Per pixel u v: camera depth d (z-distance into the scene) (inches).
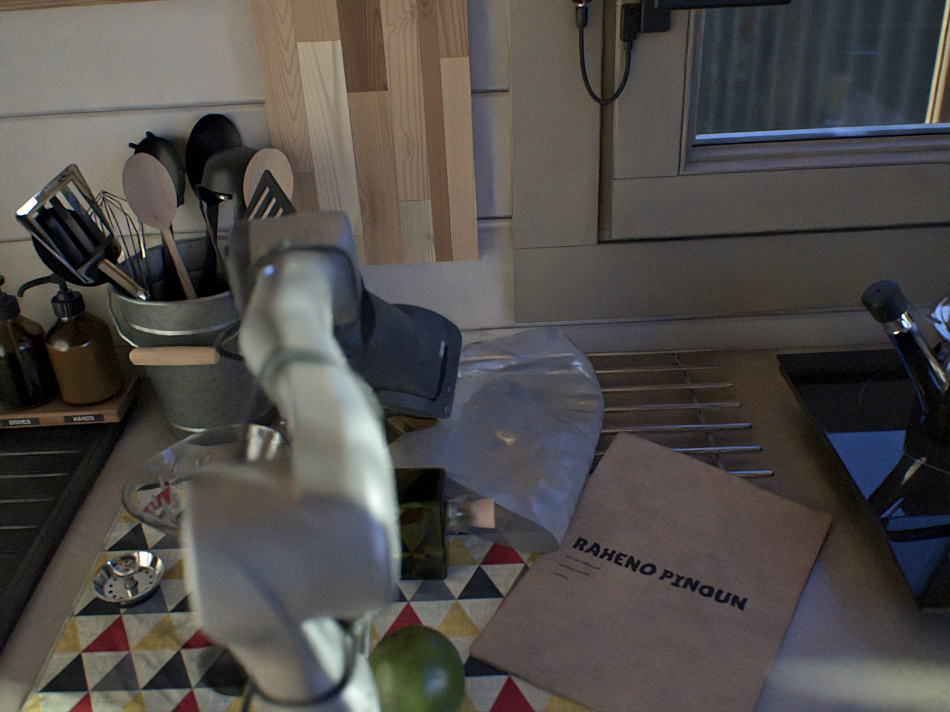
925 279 42.08
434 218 39.96
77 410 39.90
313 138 38.22
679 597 30.01
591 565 31.49
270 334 15.08
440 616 29.99
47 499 36.31
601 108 38.43
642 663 27.72
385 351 25.88
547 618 29.48
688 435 38.28
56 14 36.75
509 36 36.74
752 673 27.22
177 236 41.46
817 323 43.92
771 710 26.26
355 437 13.79
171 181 37.11
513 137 38.68
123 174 35.72
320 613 13.47
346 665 15.53
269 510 13.09
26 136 39.12
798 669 27.49
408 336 27.04
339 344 22.99
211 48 37.48
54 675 28.52
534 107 38.09
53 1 35.76
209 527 12.94
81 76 37.93
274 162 36.54
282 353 14.39
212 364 36.77
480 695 27.17
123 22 36.95
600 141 39.10
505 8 36.91
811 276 41.93
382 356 25.88
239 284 20.27
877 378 36.68
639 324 43.90
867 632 28.59
